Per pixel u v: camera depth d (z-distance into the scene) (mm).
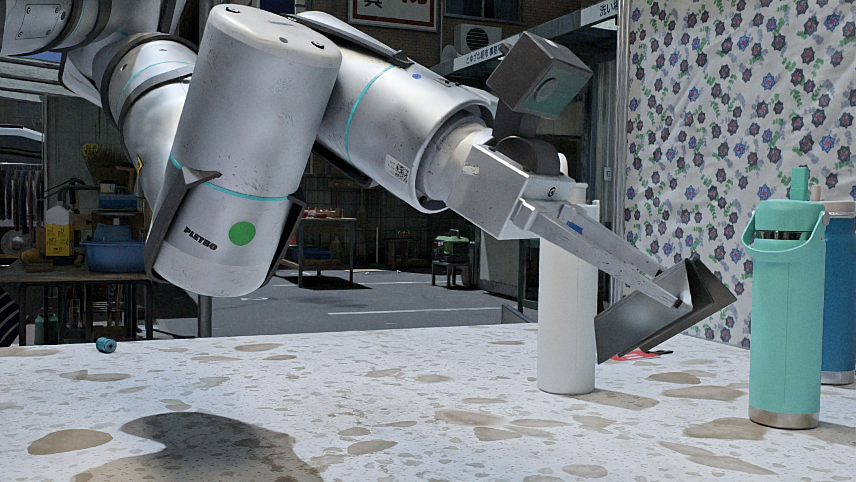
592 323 1022
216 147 582
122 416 880
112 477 689
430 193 625
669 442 821
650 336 552
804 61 1258
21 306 3050
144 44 803
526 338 1441
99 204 4298
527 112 577
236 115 572
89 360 1177
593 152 7448
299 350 1285
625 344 541
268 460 741
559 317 1012
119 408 913
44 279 2941
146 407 920
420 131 589
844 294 1096
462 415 911
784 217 870
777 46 1307
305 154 618
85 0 725
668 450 794
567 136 10063
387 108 606
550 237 544
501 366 1189
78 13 708
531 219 546
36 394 970
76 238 4834
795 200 887
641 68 1630
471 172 576
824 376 1103
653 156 1595
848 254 1094
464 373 1135
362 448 782
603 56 7258
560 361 1014
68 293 7822
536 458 762
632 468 738
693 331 1490
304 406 937
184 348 1284
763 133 1334
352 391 1016
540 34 7159
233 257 618
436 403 963
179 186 591
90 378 1061
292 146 598
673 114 1540
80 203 7329
